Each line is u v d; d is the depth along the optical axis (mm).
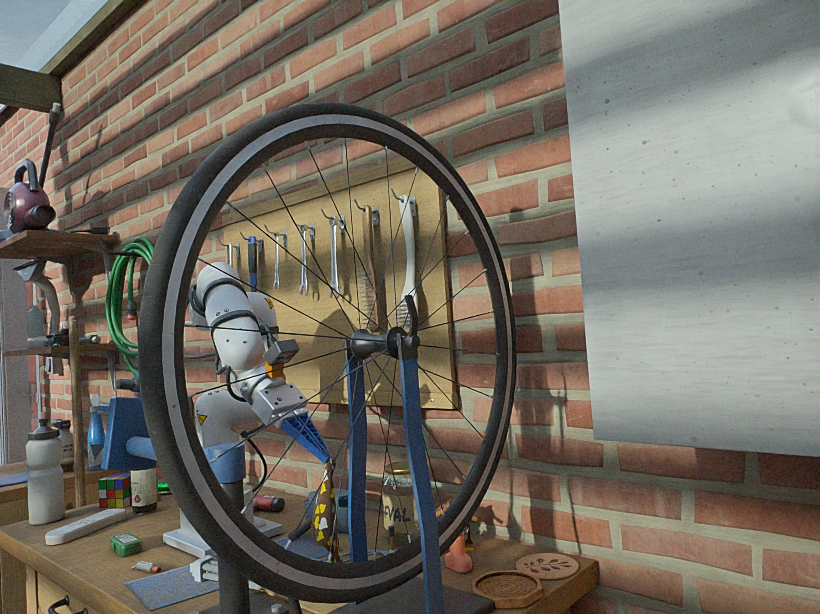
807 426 555
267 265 1608
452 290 1220
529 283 1101
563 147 1049
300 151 1548
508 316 1072
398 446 1326
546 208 1076
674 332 633
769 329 574
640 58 654
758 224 580
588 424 1025
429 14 1255
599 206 686
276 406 989
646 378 653
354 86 1403
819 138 546
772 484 843
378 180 1326
